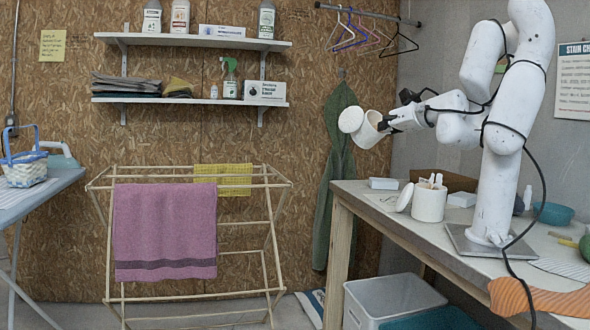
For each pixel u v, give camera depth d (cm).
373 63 197.0
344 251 143.8
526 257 63.6
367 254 218.4
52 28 139.7
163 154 169.0
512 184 67.7
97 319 155.4
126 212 104.9
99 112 155.1
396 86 204.3
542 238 76.6
